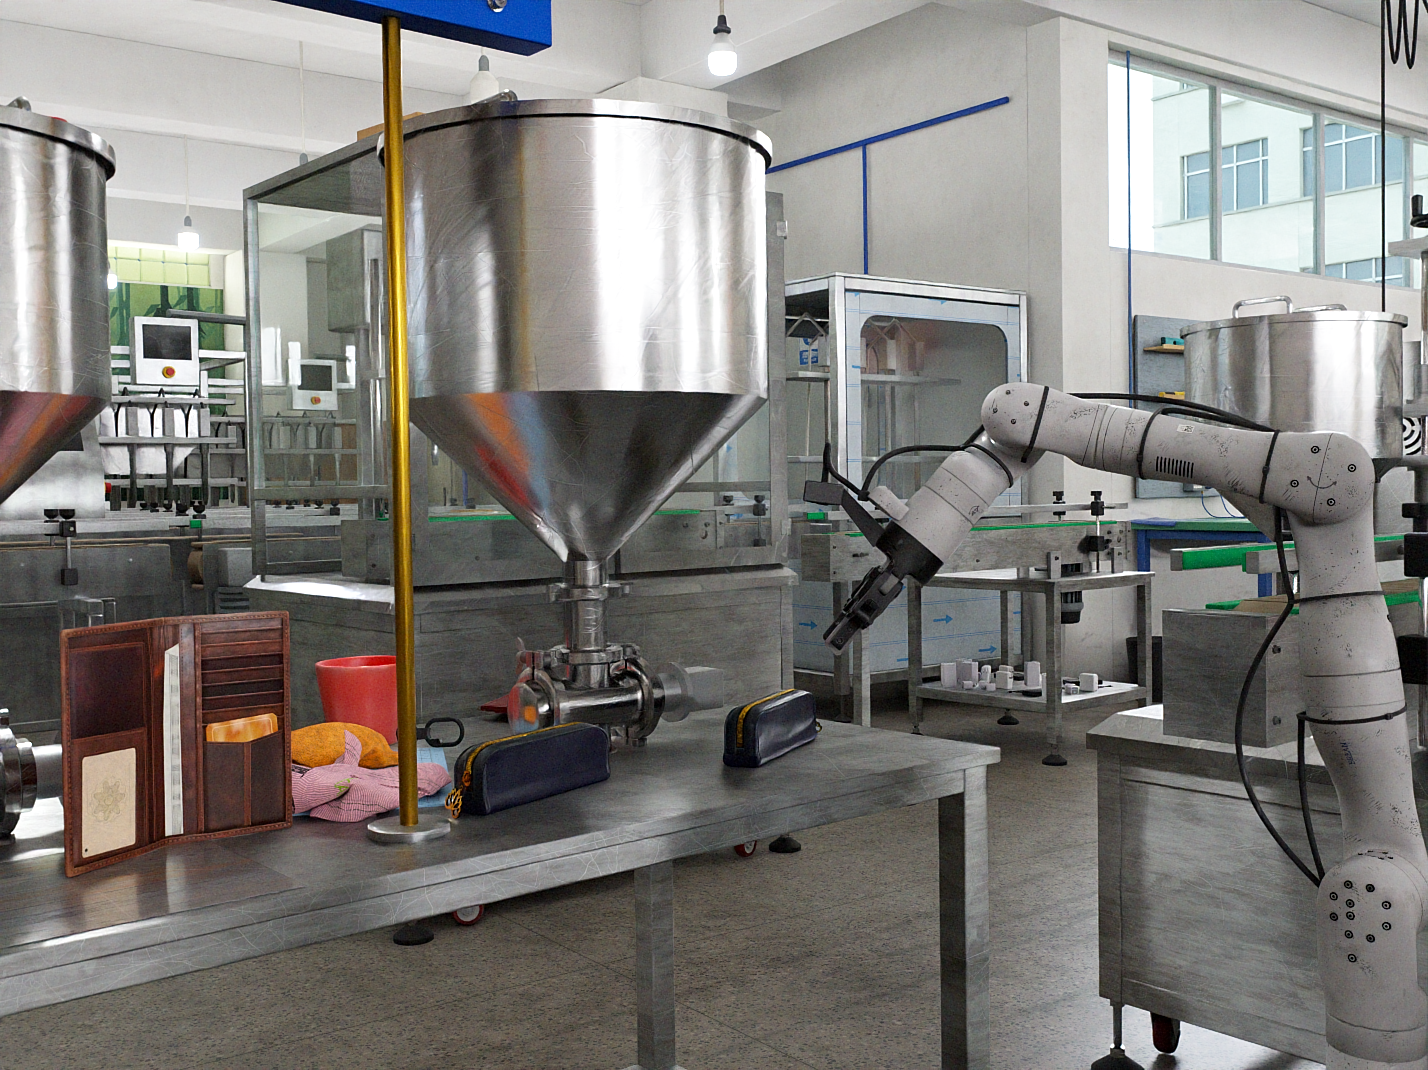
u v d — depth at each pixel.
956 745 1.591
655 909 1.985
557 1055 2.556
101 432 8.289
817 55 7.971
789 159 8.193
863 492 1.556
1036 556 5.167
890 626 6.263
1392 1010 1.365
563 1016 2.745
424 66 8.670
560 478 1.462
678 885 3.639
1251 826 2.210
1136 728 2.362
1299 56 7.711
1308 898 2.144
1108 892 2.408
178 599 8.116
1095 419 1.491
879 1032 2.639
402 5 1.186
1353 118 8.276
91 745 1.104
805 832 4.176
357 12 1.184
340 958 3.109
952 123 7.167
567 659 1.549
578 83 7.611
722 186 1.440
